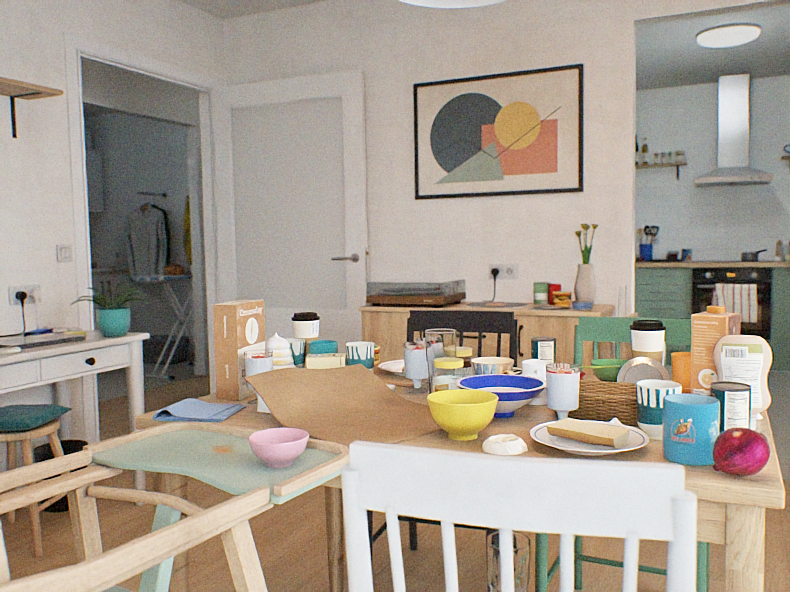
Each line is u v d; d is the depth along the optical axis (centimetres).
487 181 371.4
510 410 147.2
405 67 387.9
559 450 124.8
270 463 115.1
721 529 110.4
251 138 417.3
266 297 421.6
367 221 404.8
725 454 108.0
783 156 606.3
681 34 485.1
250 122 416.8
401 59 388.6
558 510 76.6
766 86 621.7
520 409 155.7
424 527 280.4
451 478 80.1
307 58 413.2
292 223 410.9
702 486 107.3
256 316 177.4
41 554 259.8
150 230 685.1
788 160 618.8
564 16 350.6
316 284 407.8
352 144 390.4
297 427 142.1
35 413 267.7
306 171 404.7
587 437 123.6
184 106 593.7
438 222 386.6
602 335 220.6
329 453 122.7
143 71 381.1
